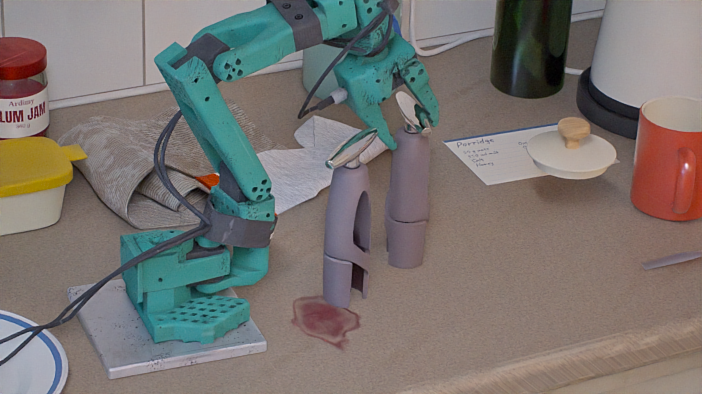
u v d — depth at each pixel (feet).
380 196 5.935
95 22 6.335
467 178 6.066
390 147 5.364
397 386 5.003
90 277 5.432
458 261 5.597
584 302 5.419
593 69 6.490
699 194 5.825
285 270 5.510
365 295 5.375
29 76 5.934
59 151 5.710
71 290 5.297
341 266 5.265
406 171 5.393
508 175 6.091
